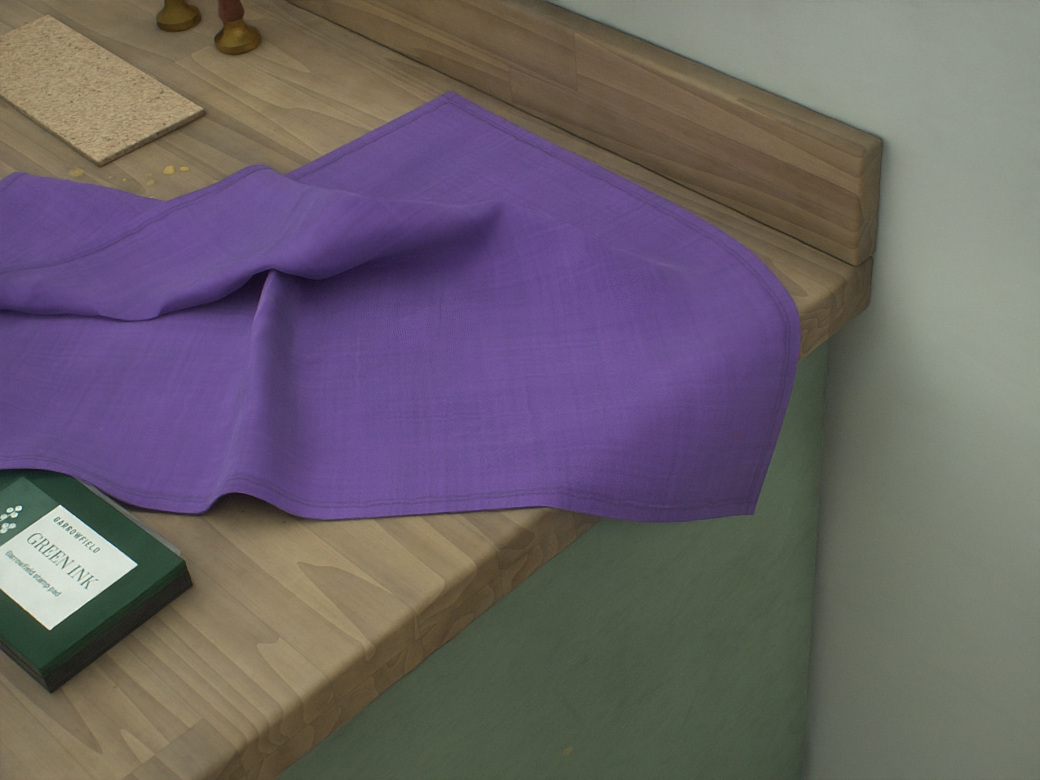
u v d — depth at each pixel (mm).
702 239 821
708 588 870
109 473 716
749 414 752
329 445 725
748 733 1004
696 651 895
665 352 756
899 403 856
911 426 859
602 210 847
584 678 813
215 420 744
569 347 765
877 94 750
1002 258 747
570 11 873
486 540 676
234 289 796
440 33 946
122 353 787
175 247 846
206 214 860
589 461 704
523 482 698
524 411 733
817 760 1120
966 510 862
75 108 964
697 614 874
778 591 939
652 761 919
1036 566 845
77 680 636
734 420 745
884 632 979
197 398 757
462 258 811
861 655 1010
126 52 1022
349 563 673
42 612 643
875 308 830
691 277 790
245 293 816
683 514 739
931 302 798
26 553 668
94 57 1011
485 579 677
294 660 636
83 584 652
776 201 810
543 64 889
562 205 853
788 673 1007
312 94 963
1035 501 819
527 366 757
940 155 741
